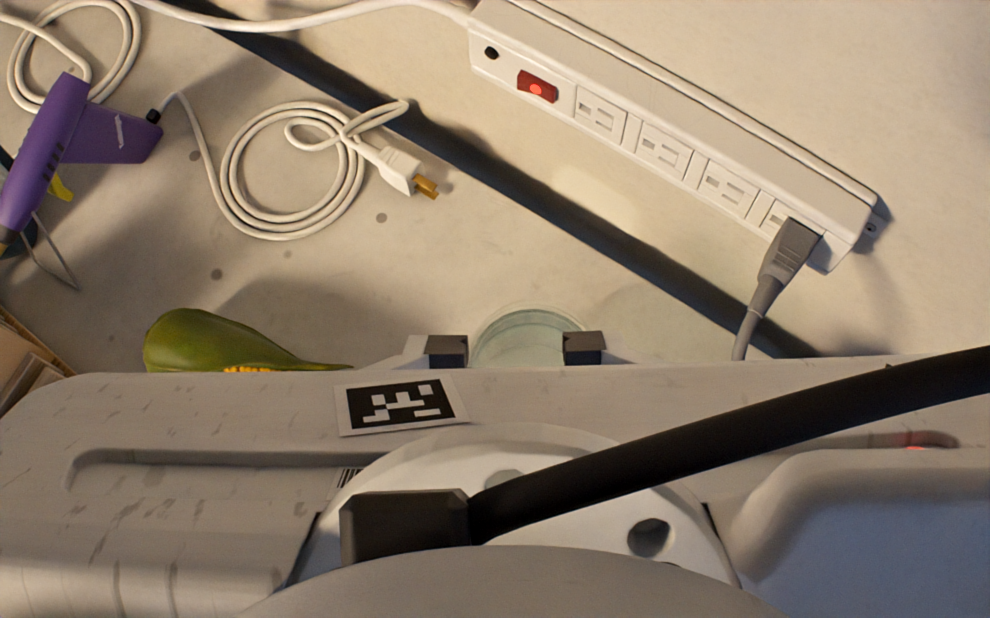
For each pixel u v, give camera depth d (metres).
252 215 0.614
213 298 0.595
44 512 0.115
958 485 0.098
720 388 0.153
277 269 0.600
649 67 0.429
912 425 0.134
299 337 0.585
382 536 0.077
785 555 0.100
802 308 0.556
